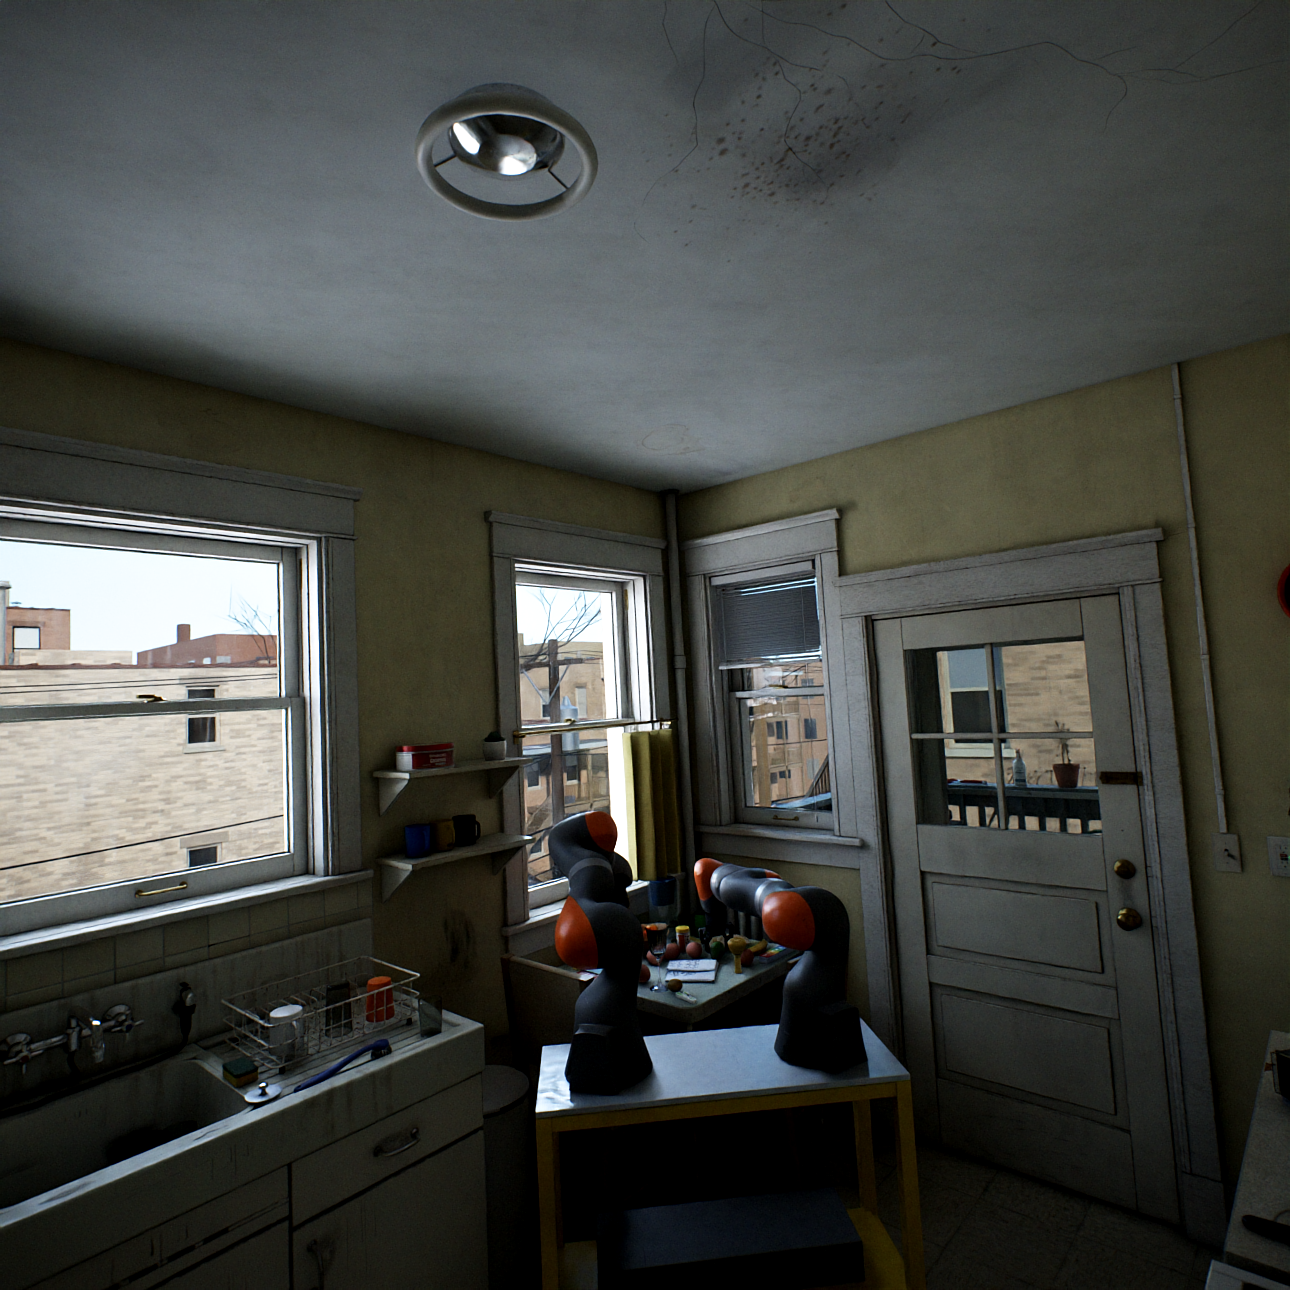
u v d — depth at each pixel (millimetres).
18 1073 1858
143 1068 1985
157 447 2235
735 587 3883
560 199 1457
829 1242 2095
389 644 2719
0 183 1434
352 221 1601
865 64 1266
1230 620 2469
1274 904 2383
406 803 2713
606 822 2547
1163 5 1184
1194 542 2526
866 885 3228
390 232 1645
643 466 3422
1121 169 1567
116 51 1166
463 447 3027
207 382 2330
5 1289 1375
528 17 1146
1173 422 2580
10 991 1885
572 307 2001
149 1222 1539
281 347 2133
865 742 3244
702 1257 2065
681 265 1832
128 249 1655
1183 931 2515
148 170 1421
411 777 2481
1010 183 1592
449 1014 2227
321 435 2603
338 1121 1829
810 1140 3137
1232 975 2446
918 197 1622
